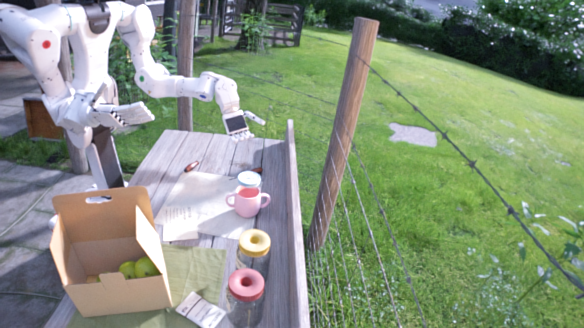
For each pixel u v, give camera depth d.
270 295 0.704
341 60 7.425
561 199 2.935
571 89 15.969
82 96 0.686
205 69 5.192
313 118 3.791
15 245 1.449
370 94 5.123
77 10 0.760
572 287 1.746
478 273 1.835
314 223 1.797
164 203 0.926
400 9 18.711
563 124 6.611
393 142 3.462
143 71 1.105
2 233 1.502
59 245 0.469
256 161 1.226
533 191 3.005
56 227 0.463
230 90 1.111
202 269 0.738
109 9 0.874
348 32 14.909
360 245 1.984
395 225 2.134
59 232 0.478
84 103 0.673
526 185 3.069
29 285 1.261
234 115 1.136
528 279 1.788
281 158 1.273
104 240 0.596
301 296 0.591
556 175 3.490
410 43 15.207
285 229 0.915
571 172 3.662
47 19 0.687
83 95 0.688
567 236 2.299
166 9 3.630
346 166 2.853
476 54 15.302
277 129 3.361
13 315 1.132
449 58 14.221
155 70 1.151
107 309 0.544
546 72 15.528
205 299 0.661
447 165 3.183
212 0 13.892
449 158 3.323
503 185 2.989
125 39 1.083
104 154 1.140
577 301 1.652
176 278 0.696
